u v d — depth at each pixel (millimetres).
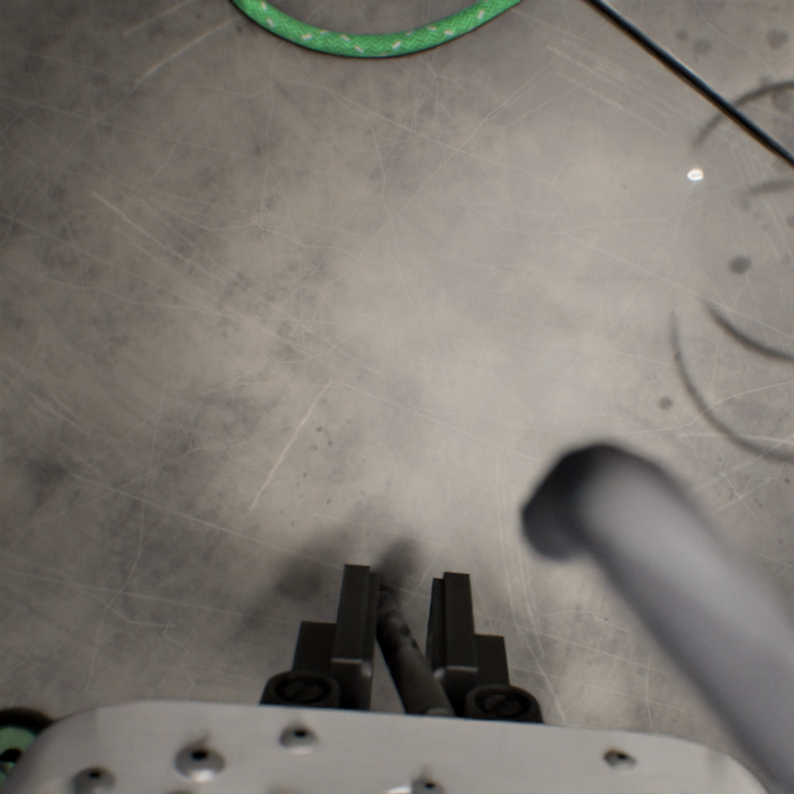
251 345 266
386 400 273
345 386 271
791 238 288
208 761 145
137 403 262
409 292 272
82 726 152
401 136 269
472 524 278
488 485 278
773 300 288
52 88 254
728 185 284
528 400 279
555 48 274
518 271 276
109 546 263
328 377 270
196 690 269
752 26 282
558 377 280
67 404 260
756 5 282
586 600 284
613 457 61
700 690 56
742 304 287
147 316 261
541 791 151
